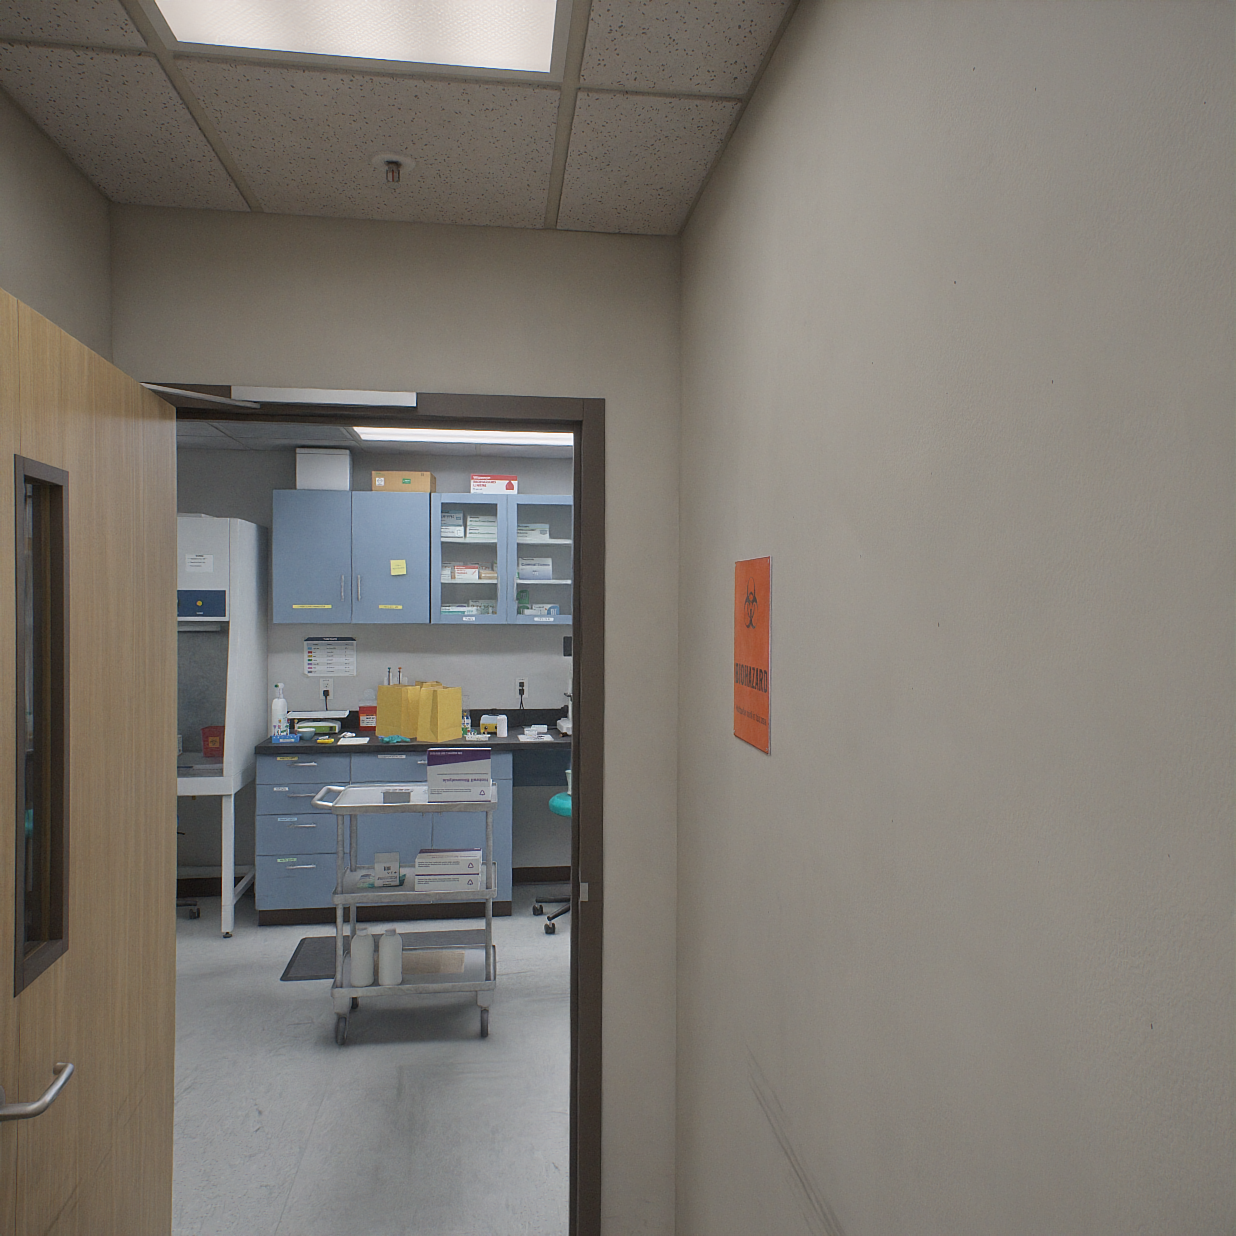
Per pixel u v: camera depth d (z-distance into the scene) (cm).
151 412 190.3
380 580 521.1
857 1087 113.1
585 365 219.4
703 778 195.5
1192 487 59.3
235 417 214.0
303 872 488.7
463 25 141.6
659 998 224.1
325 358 212.6
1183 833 60.0
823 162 125.8
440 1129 306.7
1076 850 70.8
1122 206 66.2
